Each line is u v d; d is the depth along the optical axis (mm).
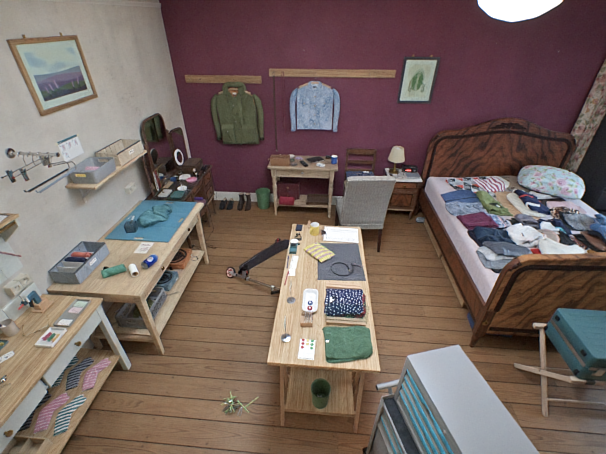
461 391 1260
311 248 2534
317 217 4406
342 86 3796
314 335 1874
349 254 2508
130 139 2862
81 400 2099
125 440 2086
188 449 2042
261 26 3521
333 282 2214
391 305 3059
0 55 1823
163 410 2245
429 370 1335
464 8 3277
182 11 3505
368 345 1775
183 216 2977
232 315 2959
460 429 1144
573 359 1943
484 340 2726
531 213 3201
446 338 2744
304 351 1783
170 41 3683
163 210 2927
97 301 2101
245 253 3736
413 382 1366
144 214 2813
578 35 3323
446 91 3730
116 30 2801
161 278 2994
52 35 2158
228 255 3706
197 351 2641
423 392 1292
